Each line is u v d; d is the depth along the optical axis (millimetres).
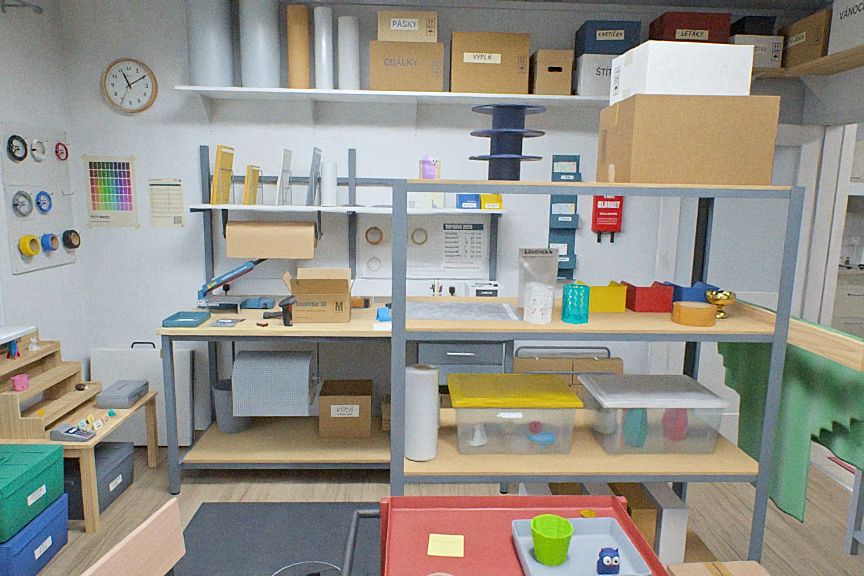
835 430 1423
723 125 1441
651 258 3665
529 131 1486
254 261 3362
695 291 1662
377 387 3735
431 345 2985
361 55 3401
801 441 1501
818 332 1357
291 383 3070
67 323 3399
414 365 1569
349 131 3469
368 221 3542
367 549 2598
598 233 3602
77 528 2728
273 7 3133
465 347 2994
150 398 3227
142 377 3551
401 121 3471
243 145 3459
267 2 3103
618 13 3417
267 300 3399
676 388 1689
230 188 3496
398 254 1394
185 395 3565
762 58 3229
